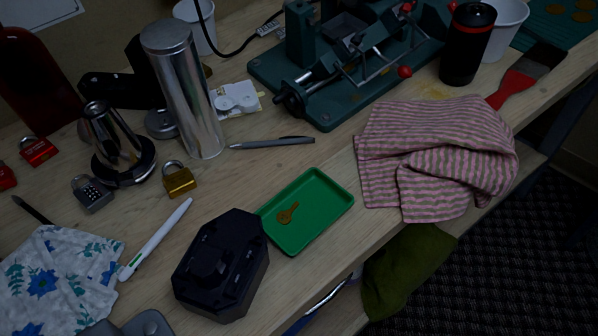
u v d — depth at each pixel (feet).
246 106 2.480
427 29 2.713
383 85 2.502
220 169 2.312
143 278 1.972
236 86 2.673
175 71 1.889
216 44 2.909
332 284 1.938
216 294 1.722
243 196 2.194
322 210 2.096
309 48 2.565
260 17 3.120
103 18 2.633
